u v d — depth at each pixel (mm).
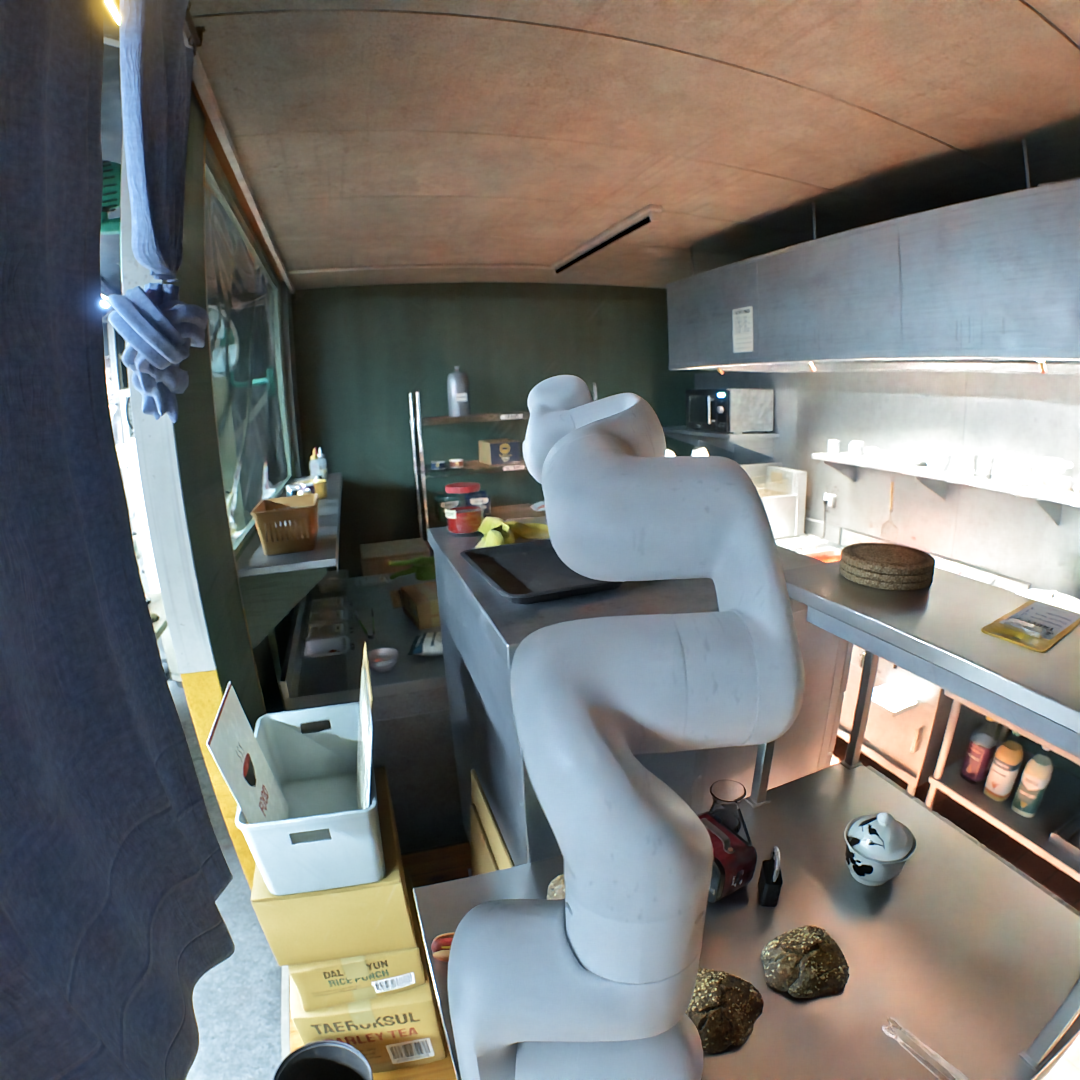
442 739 1896
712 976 607
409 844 1958
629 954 273
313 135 1402
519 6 898
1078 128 1022
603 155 1712
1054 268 1163
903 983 568
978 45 820
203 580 1142
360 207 2092
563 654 313
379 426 3886
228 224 2711
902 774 2172
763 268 2349
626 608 936
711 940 699
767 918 723
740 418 3564
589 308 4123
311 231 2322
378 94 1220
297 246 2525
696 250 3020
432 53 1056
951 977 555
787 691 307
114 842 441
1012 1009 479
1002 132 1173
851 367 2796
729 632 323
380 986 1019
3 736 315
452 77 1174
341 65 1059
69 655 432
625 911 269
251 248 2253
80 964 324
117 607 558
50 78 378
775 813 947
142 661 590
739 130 1467
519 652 330
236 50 917
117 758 468
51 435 406
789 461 3573
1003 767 1786
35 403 390
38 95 326
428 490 4090
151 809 496
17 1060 206
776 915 726
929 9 750
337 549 1755
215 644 1168
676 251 3059
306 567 1547
